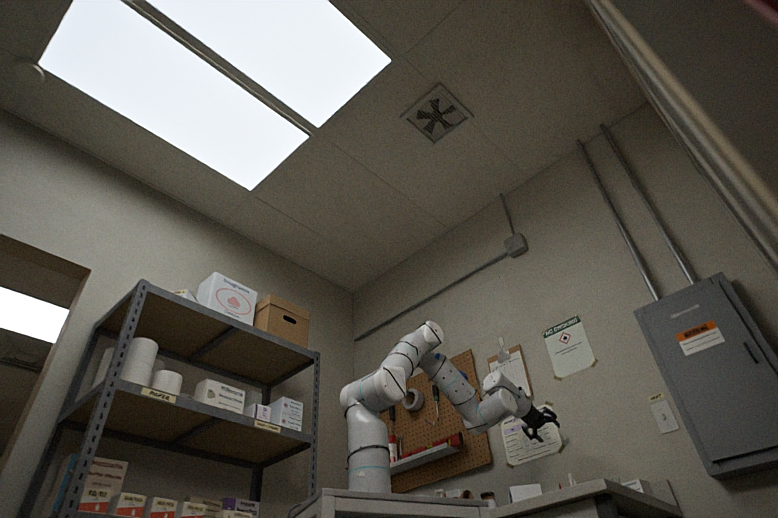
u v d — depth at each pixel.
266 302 2.540
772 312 1.815
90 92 2.395
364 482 1.400
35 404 1.915
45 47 2.217
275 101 2.494
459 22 2.258
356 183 2.948
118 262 2.470
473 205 3.147
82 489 1.509
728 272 1.980
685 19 0.871
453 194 3.064
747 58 0.754
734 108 0.731
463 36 2.309
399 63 2.387
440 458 2.508
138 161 2.720
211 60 2.313
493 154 2.846
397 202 3.085
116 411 1.934
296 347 2.451
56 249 2.275
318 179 2.906
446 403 2.642
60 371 2.034
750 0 0.731
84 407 1.890
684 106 0.957
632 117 2.667
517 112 2.641
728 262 1.997
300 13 2.178
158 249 2.682
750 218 1.224
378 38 2.287
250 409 2.146
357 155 2.794
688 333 1.875
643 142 2.545
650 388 1.987
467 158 2.856
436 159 2.848
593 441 2.048
